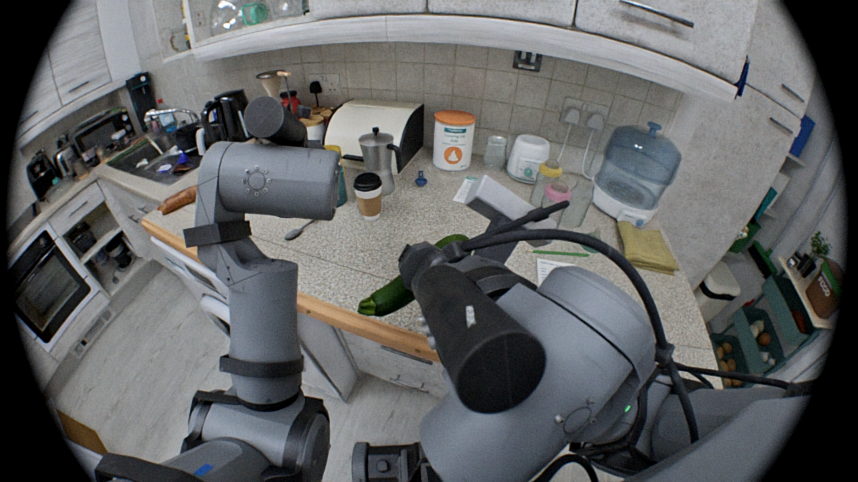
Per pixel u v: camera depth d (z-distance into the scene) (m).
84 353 0.905
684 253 1.006
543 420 0.093
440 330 0.106
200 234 0.179
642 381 0.127
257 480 0.137
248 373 0.190
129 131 1.221
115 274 1.278
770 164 0.614
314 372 0.816
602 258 0.568
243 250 0.232
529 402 0.097
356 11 0.509
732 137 0.654
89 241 1.035
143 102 1.228
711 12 0.277
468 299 0.112
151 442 0.725
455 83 0.829
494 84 0.793
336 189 0.249
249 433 0.177
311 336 0.715
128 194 0.907
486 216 0.244
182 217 0.644
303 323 0.667
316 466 0.188
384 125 0.806
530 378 0.085
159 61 1.100
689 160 0.781
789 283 0.705
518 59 0.718
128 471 0.066
